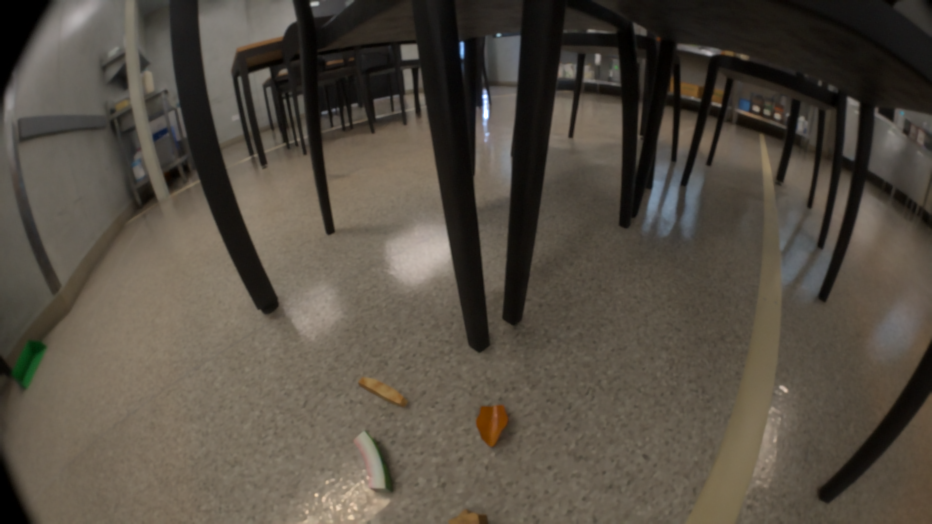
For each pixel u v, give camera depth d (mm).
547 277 524
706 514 204
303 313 470
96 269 724
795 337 363
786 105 2634
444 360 393
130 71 793
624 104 512
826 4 64
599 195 806
